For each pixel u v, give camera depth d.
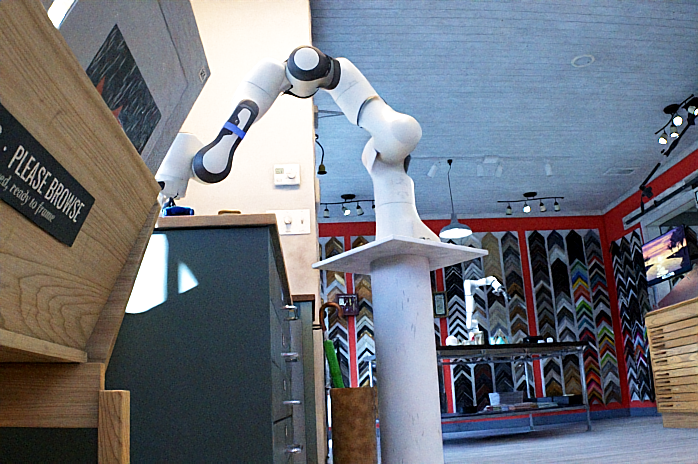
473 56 4.162
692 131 5.451
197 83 0.964
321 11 3.613
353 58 4.147
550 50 4.091
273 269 1.223
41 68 0.541
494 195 7.109
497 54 4.138
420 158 5.918
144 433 0.997
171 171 1.587
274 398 1.094
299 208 2.788
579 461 3.180
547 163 5.991
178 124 0.959
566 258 7.626
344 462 2.494
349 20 3.715
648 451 3.280
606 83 4.558
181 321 1.052
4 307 0.632
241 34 3.033
